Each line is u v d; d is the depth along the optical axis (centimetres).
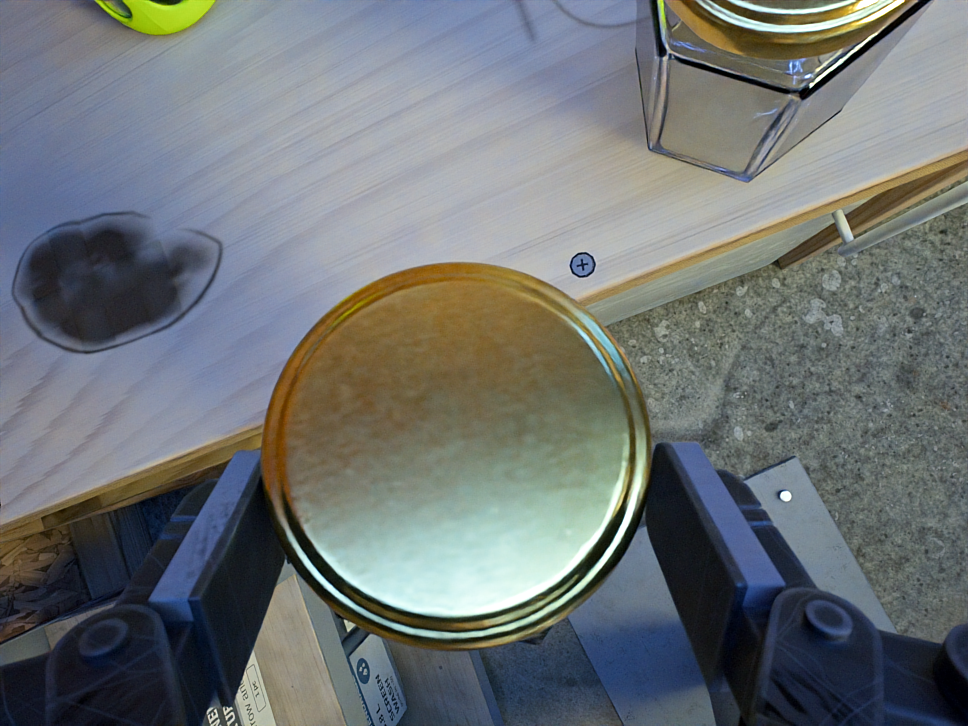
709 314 107.3
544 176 23.7
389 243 25.3
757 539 8.7
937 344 99.2
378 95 25.3
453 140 24.6
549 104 23.6
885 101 20.9
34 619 92.5
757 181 21.9
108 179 28.5
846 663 6.8
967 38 20.3
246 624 9.3
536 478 9.7
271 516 9.7
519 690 117.1
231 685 8.7
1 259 30.2
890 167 20.9
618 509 9.6
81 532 102.4
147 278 28.1
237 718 67.2
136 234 28.2
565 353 10.3
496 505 9.5
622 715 111.4
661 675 109.6
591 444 9.8
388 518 9.5
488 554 9.3
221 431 27.4
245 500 9.5
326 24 25.7
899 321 100.4
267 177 26.6
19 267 29.9
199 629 8.0
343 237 25.8
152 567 8.8
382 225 25.4
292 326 26.5
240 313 27.1
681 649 108.6
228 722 65.8
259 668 72.7
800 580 8.6
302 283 26.3
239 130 26.8
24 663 7.3
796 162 21.6
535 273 23.9
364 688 99.5
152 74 27.8
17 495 30.3
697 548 9.3
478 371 10.2
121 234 28.4
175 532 9.4
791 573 8.7
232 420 27.3
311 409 10.0
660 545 11.2
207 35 27.1
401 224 25.2
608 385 10.1
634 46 22.8
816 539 103.0
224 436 27.5
